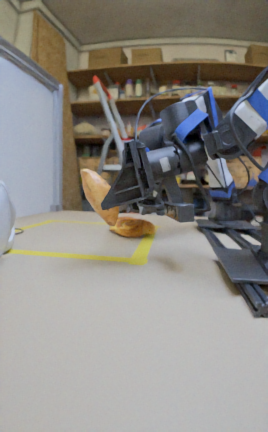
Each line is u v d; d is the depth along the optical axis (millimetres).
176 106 454
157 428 138
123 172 442
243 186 2269
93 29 2550
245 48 2531
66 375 193
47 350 225
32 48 1936
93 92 2555
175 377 194
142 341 246
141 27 2501
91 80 2784
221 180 864
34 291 356
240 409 150
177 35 2623
